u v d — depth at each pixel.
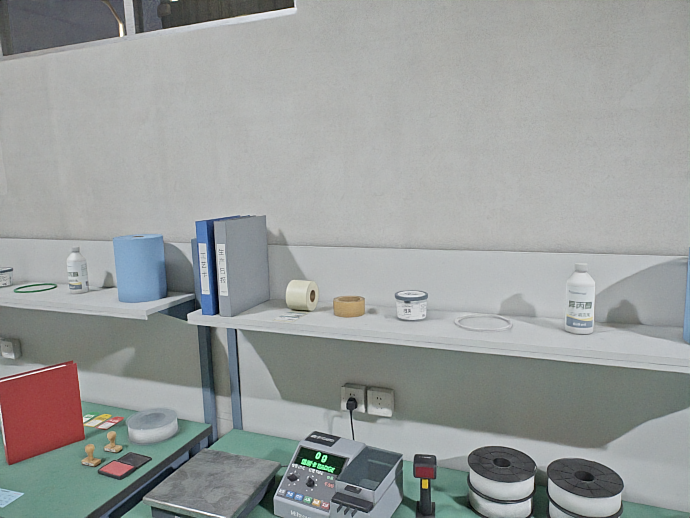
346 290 1.843
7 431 1.873
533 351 1.357
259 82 1.876
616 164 1.488
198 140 2.011
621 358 1.280
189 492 1.546
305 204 1.880
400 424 1.843
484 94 1.594
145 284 1.960
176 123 2.038
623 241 1.511
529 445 1.681
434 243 1.723
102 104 2.163
